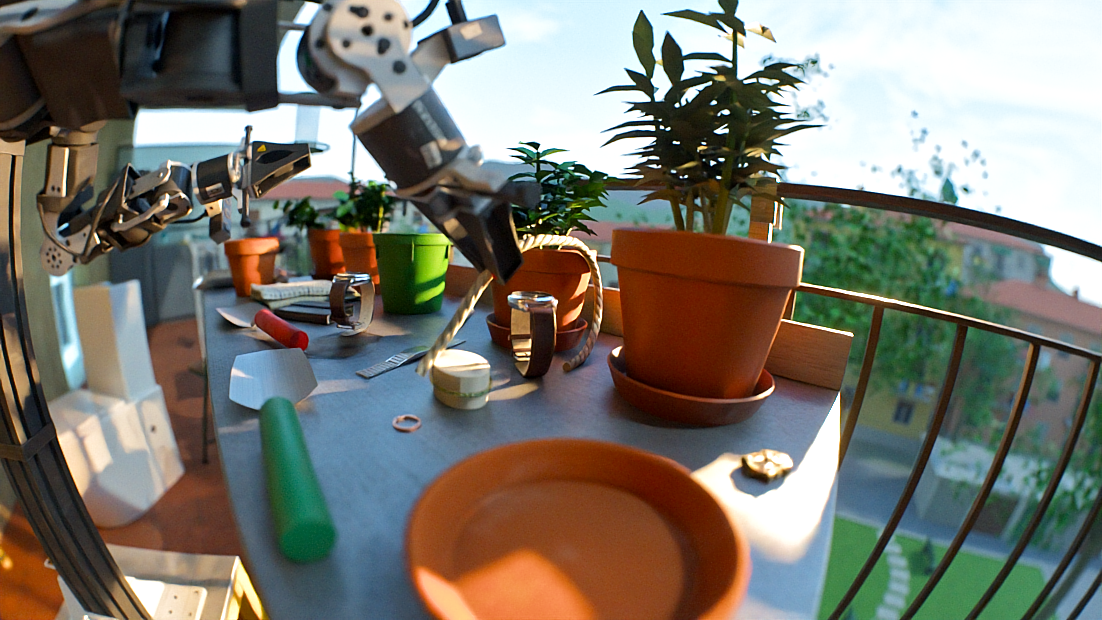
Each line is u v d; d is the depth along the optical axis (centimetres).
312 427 22.6
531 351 31.8
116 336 85.4
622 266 27.8
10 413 12.5
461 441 23.1
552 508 16.3
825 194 32.6
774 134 21.9
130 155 314.2
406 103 17.9
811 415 26.7
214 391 25.0
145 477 90.3
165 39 9.8
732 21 19.3
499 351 41.5
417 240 52.4
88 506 61.0
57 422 58.9
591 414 27.7
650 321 26.8
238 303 57.6
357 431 22.9
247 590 42.6
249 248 59.9
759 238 37.0
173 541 79.6
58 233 25.0
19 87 5.0
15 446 12.7
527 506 16.4
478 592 11.4
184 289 324.1
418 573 10.1
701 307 24.0
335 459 19.6
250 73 13.0
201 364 122.3
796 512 15.7
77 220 25.7
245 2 10.8
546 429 25.3
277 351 33.2
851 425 34.0
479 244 25.7
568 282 40.2
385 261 53.8
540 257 38.3
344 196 75.5
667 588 11.5
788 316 38.9
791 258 22.4
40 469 15.5
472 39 19.8
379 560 13.0
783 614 9.9
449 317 55.8
